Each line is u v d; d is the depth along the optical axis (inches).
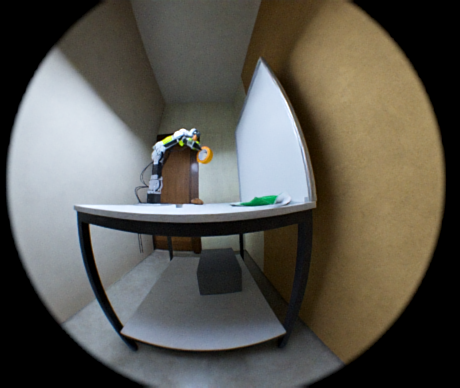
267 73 18.33
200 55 43.07
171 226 9.47
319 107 14.50
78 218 7.17
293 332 8.84
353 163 10.15
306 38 8.71
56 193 8.50
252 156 34.76
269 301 21.97
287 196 13.13
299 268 10.60
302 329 8.70
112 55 13.41
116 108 28.84
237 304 16.91
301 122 20.48
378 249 4.67
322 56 8.50
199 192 71.10
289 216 11.10
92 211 7.70
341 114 10.47
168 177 73.07
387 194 4.93
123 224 8.64
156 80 54.29
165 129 76.22
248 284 24.29
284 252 27.30
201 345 6.16
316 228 17.42
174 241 65.55
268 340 6.66
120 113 32.20
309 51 10.32
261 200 13.95
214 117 83.22
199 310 14.85
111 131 29.47
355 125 8.62
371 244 5.95
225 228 10.10
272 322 10.28
